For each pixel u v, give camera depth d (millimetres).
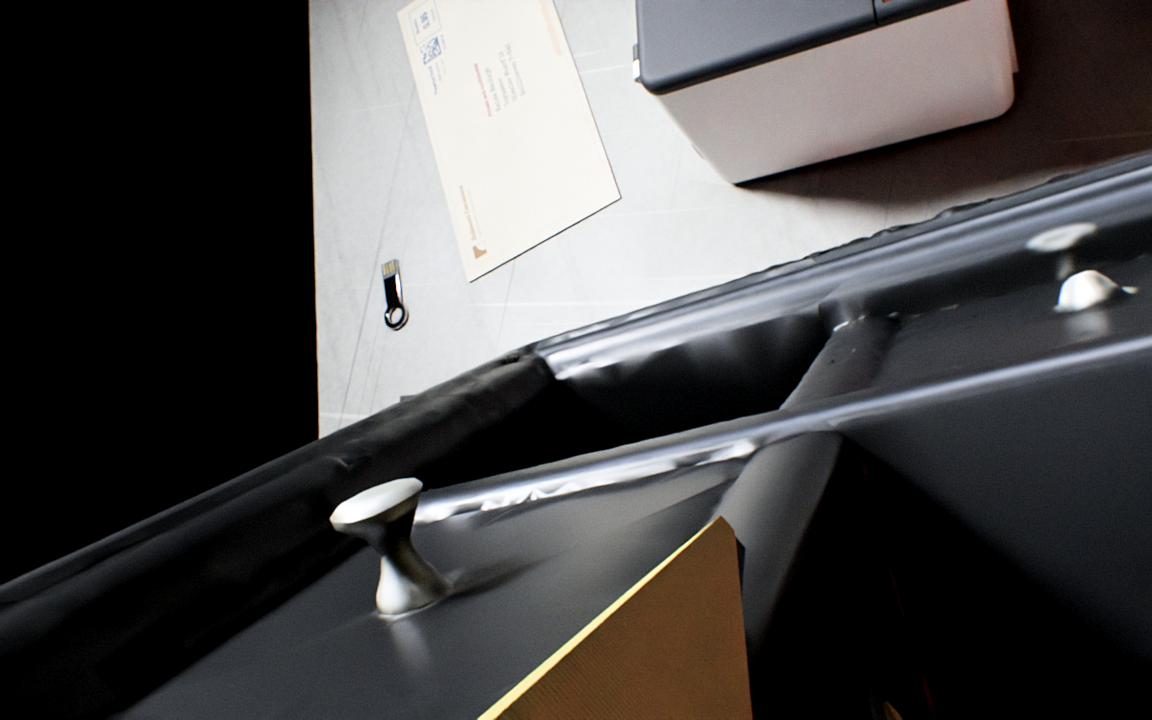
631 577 108
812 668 93
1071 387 124
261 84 1938
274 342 1757
